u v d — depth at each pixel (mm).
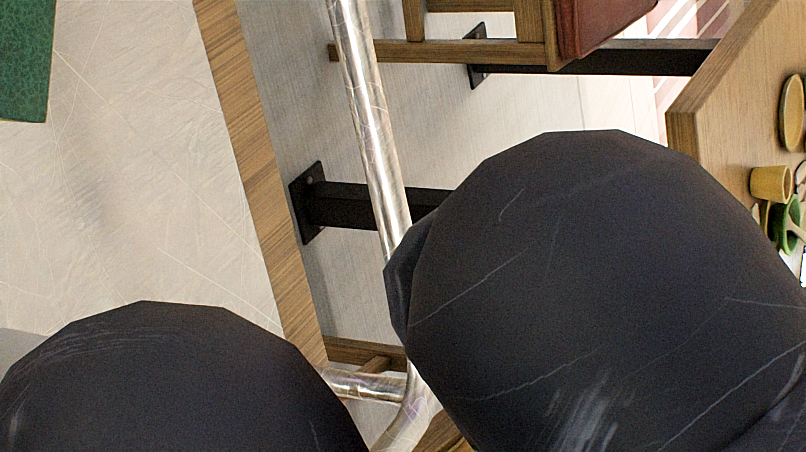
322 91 2258
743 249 77
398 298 89
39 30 342
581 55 2044
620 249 74
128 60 406
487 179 80
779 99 2052
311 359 512
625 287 73
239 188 461
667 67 2522
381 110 400
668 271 74
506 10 2469
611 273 73
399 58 2193
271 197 480
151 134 418
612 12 2136
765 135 1994
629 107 3596
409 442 431
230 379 70
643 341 73
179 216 433
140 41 410
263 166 475
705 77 1783
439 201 2093
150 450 66
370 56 392
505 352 75
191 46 432
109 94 400
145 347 70
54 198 383
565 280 73
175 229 432
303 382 74
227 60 452
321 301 2304
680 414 73
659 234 74
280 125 2157
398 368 2158
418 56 2173
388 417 2543
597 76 3374
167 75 423
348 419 76
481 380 76
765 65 1965
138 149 413
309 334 509
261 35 2094
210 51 443
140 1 409
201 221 443
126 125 408
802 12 2142
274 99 2136
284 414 71
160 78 420
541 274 74
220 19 447
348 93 399
